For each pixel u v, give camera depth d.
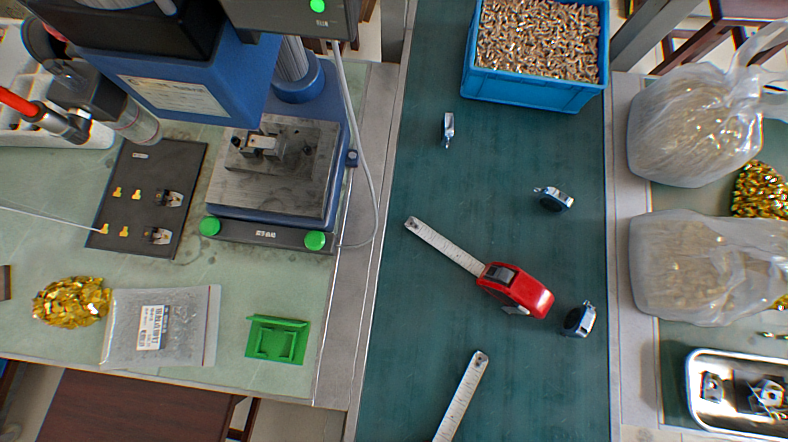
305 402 0.469
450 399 0.470
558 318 0.496
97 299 0.492
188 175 0.552
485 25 0.534
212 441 0.724
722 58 1.481
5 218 0.537
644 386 0.473
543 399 0.470
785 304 0.493
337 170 0.498
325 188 0.472
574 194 0.543
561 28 0.546
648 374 0.476
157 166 0.556
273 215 0.480
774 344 0.486
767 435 0.432
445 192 0.545
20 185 0.551
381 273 0.514
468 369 0.468
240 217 0.483
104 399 0.746
